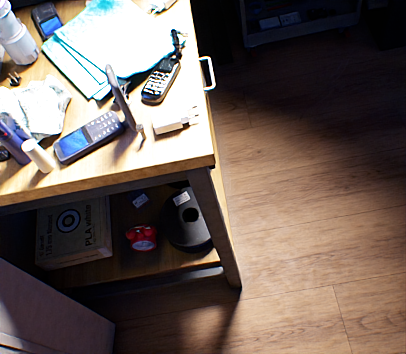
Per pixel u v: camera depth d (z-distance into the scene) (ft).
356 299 4.434
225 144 5.703
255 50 6.262
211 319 4.561
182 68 2.662
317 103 5.811
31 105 2.459
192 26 2.852
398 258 4.581
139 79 2.672
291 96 5.944
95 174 2.348
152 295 4.798
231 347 4.386
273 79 6.156
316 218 4.961
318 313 4.422
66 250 4.076
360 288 4.484
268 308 4.527
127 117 2.322
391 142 5.321
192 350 4.430
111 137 2.437
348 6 5.969
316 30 6.003
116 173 2.338
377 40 6.143
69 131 2.541
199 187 2.657
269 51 6.455
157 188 4.837
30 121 2.418
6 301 2.794
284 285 4.624
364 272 4.561
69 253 4.055
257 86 6.136
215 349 4.400
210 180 2.619
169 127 2.378
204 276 4.284
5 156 2.494
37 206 2.900
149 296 4.798
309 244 4.815
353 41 6.290
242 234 5.004
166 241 4.483
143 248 4.429
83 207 4.296
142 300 4.787
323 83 5.973
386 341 4.189
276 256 4.804
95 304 4.849
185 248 4.388
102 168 2.361
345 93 5.824
